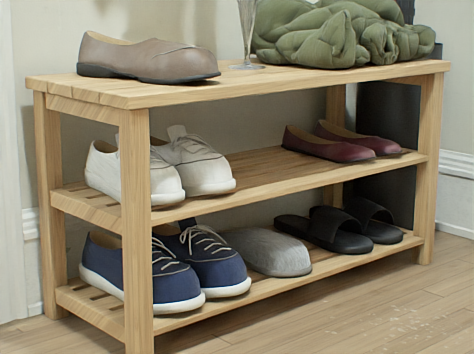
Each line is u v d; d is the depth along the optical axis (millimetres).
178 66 1312
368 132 1952
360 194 2004
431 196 1796
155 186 1330
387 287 1698
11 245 1500
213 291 1442
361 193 2000
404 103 1898
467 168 2002
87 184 1495
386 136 1924
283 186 1504
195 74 1311
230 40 1783
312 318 1542
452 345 1431
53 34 1497
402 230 1869
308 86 1462
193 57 1312
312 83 1467
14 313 1529
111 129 1618
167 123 1708
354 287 1697
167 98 1257
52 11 1488
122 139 1253
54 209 1484
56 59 1510
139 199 1265
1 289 1499
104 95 1255
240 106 1837
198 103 1754
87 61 1423
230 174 1433
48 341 1440
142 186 1264
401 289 1688
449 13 1994
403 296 1651
